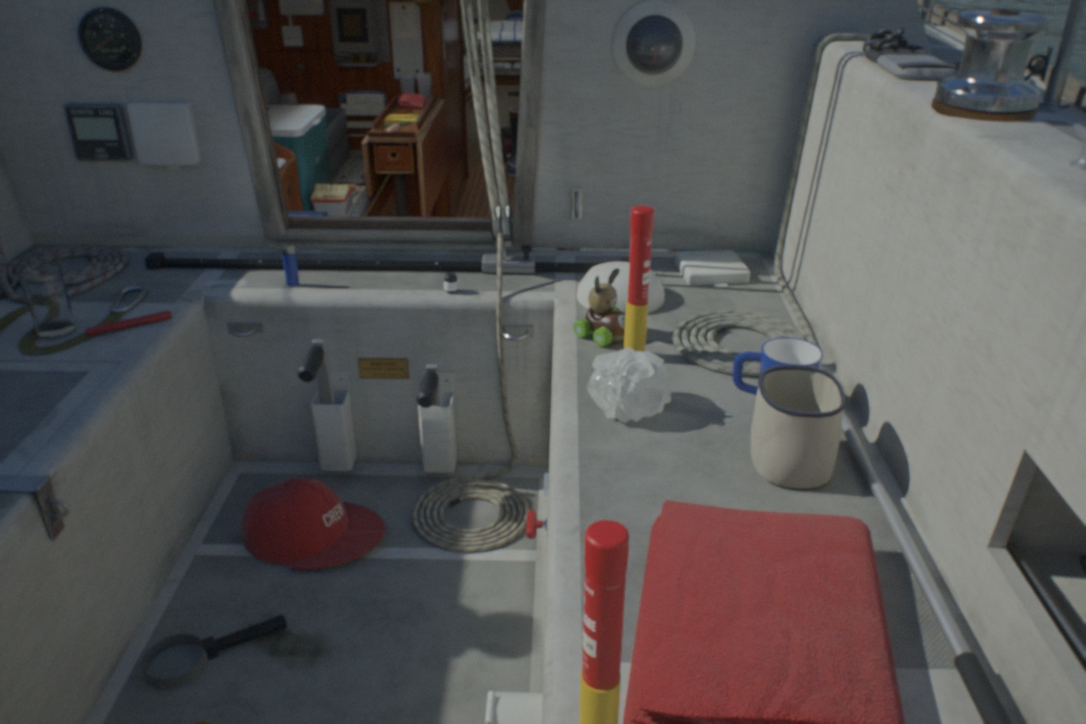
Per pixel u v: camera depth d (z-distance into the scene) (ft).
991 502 2.968
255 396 5.694
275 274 5.672
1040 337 2.743
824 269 4.884
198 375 5.335
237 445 5.877
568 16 5.336
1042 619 2.693
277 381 5.637
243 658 4.442
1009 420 2.890
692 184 5.803
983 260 3.129
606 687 2.389
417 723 4.104
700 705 2.559
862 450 3.829
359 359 5.538
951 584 3.191
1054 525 3.052
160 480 4.847
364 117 14.169
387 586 4.892
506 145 18.681
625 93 5.540
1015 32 3.355
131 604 4.536
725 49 5.402
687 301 5.324
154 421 4.765
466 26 4.945
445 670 4.377
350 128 14.257
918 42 5.356
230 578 4.946
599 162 5.750
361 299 5.380
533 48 5.361
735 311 5.115
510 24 19.775
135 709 4.170
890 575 3.245
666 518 3.323
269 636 4.568
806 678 2.617
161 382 4.843
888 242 4.002
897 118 3.993
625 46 5.376
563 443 3.997
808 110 5.331
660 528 3.287
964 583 3.113
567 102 5.575
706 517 3.318
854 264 4.420
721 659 2.699
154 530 4.783
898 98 4.019
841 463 3.862
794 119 5.589
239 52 5.415
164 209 5.975
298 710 4.167
